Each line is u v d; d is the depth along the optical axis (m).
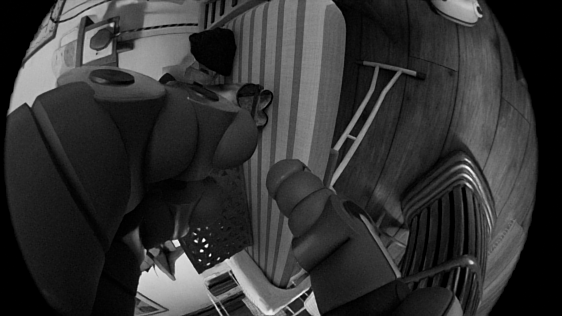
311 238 0.056
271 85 0.135
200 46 0.144
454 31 0.234
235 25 0.152
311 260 0.053
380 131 0.790
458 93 0.366
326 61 0.093
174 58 0.430
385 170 0.816
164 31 0.351
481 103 0.263
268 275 0.281
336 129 1.031
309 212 0.059
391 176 0.791
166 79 0.205
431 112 0.523
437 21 0.286
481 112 0.276
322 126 0.117
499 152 0.205
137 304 0.665
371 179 0.905
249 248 0.318
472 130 0.346
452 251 0.198
